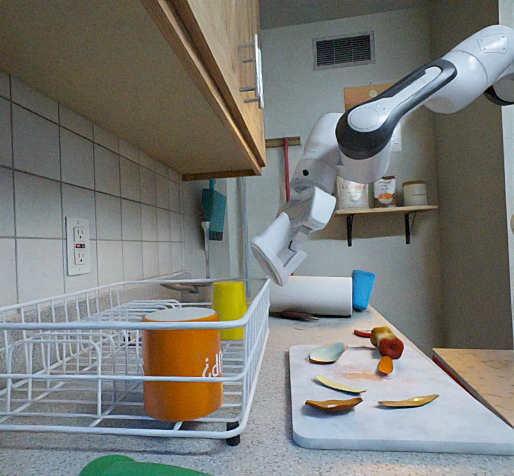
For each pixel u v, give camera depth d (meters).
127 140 0.886
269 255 0.649
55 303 0.620
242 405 0.325
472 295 1.563
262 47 2.093
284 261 0.678
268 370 0.519
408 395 0.388
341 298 0.843
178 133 0.850
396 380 0.432
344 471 0.279
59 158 0.648
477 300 1.519
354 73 2.000
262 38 2.093
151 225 1.037
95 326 0.310
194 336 0.332
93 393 0.456
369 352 0.549
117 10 0.407
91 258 0.734
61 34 0.448
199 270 1.494
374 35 1.983
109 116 0.724
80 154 0.711
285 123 2.066
